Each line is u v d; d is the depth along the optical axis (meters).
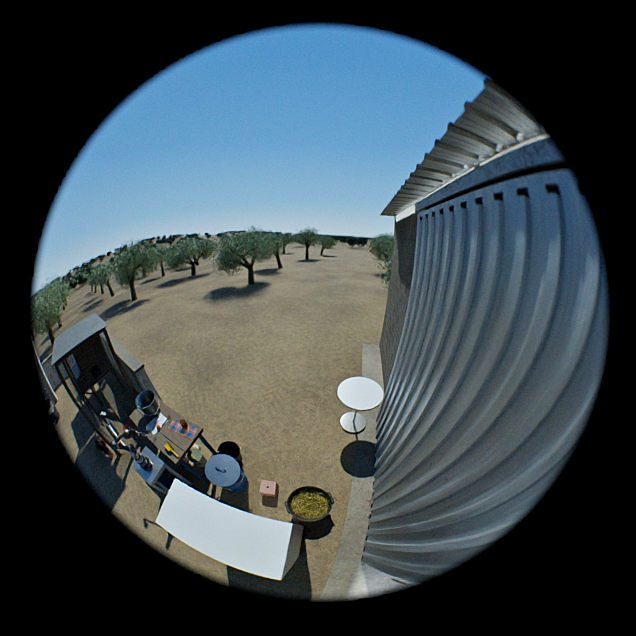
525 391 0.250
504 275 0.423
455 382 0.679
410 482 0.748
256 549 0.270
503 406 0.317
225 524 0.383
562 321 0.144
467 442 0.429
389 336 3.420
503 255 0.417
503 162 0.237
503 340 0.399
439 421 0.749
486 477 0.232
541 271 0.228
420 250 1.453
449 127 0.352
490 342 0.496
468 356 0.616
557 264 0.146
